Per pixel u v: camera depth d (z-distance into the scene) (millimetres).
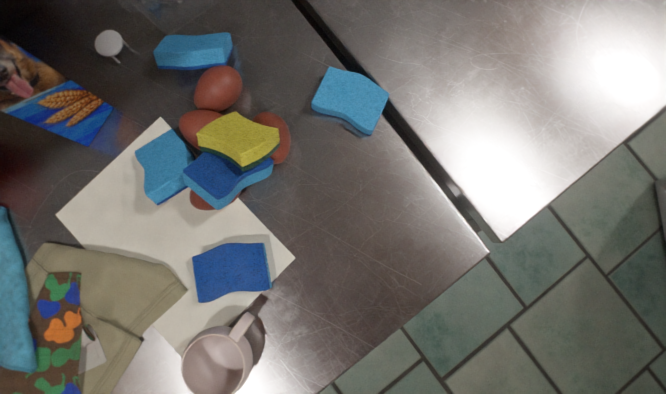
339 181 579
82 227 567
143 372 539
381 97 569
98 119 574
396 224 570
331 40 645
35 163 580
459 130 590
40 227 567
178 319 549
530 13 619
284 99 596
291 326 549
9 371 518
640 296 1436
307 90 598
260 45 608
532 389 1388
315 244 565
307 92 598
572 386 1390
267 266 546
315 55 606
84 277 536
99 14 615
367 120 564
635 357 1404
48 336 531
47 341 529
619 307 1429
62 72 601
